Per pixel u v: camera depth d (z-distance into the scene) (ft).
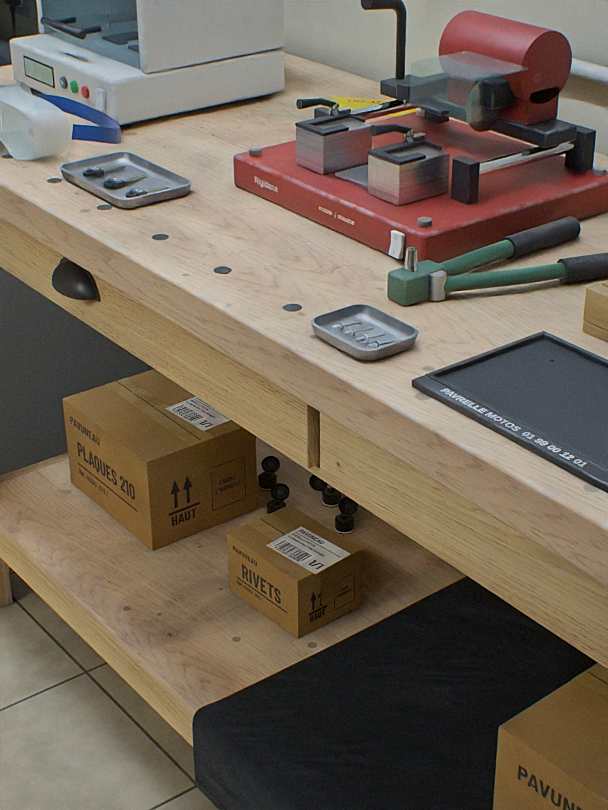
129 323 5.389
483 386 3.916
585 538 3.364
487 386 3.916
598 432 3.677
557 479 3.486
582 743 4.723
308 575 6.293
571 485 3.460
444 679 6.145
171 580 6.831
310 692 6.075
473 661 6.254
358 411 3.982
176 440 6.991
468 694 6.055
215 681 6.150
